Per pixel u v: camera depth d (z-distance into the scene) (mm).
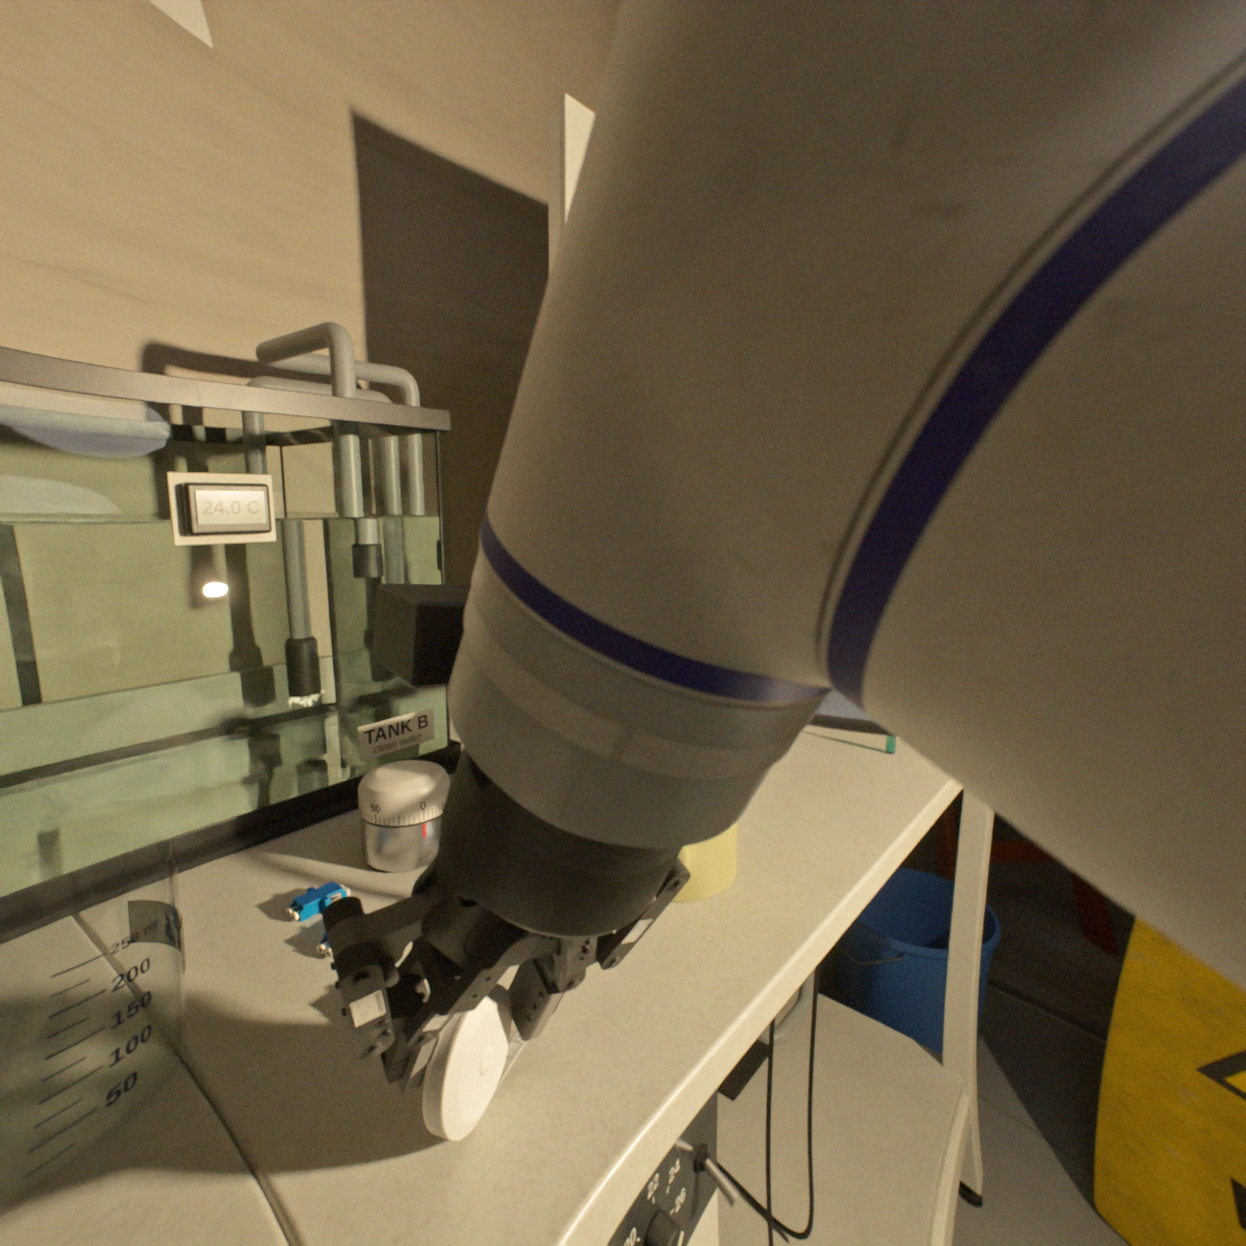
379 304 909
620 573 131
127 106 705
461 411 1028
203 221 747
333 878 461
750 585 118
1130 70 87
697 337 108
